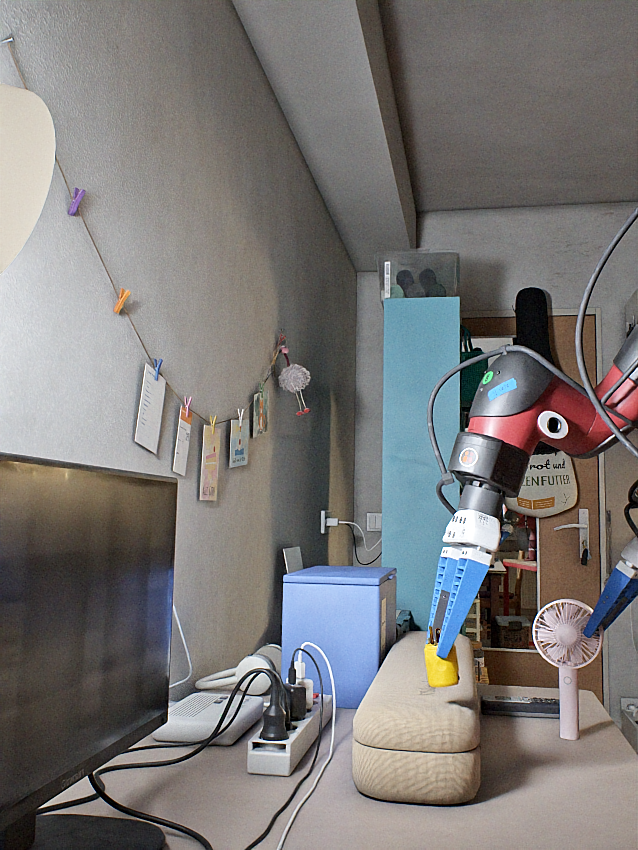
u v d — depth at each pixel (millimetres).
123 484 856
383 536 2545
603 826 888
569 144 3154
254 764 1044
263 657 1515
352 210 3117
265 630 2151
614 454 3586
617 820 906
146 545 913
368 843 829
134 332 1320
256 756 1044
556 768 1094
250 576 2007
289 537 2437
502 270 3775
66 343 1098
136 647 887
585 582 3546
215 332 1738
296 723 1145
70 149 1111
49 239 1055
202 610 1649
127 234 1294
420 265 3847
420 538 2524
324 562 3015
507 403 998
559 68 2628
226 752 1139
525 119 2965
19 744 657
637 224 3688
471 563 954
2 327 948
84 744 768
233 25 1876
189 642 1573
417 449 2558
